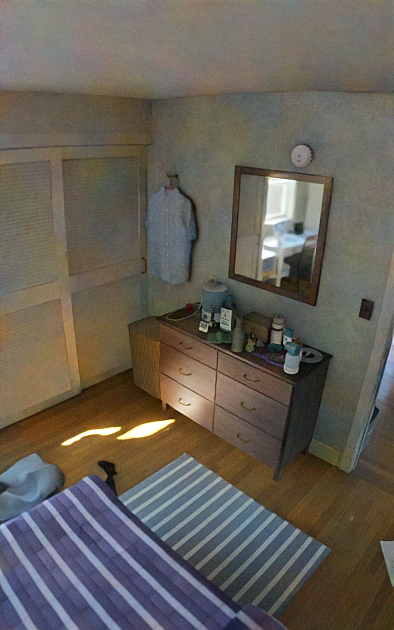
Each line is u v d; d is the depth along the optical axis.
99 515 1.658
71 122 2.594
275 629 1.198
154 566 1.443
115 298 3.482
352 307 2.357
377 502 2.423
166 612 1.268
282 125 2.325
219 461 2.786
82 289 3.189
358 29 0.928
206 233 3.018
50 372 3.163
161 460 2.774
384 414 3.301
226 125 2.607
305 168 2.311
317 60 1.340
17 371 2.924
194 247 3.148
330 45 1.116
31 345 2.948
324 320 2.520
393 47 1.049
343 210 2.224
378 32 0.932
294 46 1.174
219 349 2.582
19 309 2.787
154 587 1.358
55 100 2.453
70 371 3.295
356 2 0.751
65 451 2.794
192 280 3.268
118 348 3.688
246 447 2.686
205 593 1.344
